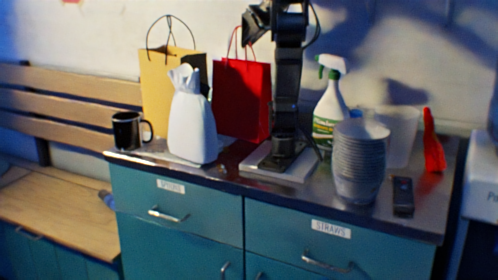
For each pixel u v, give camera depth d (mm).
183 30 1515
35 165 2128
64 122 1973
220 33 1451
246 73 1274
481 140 1091
